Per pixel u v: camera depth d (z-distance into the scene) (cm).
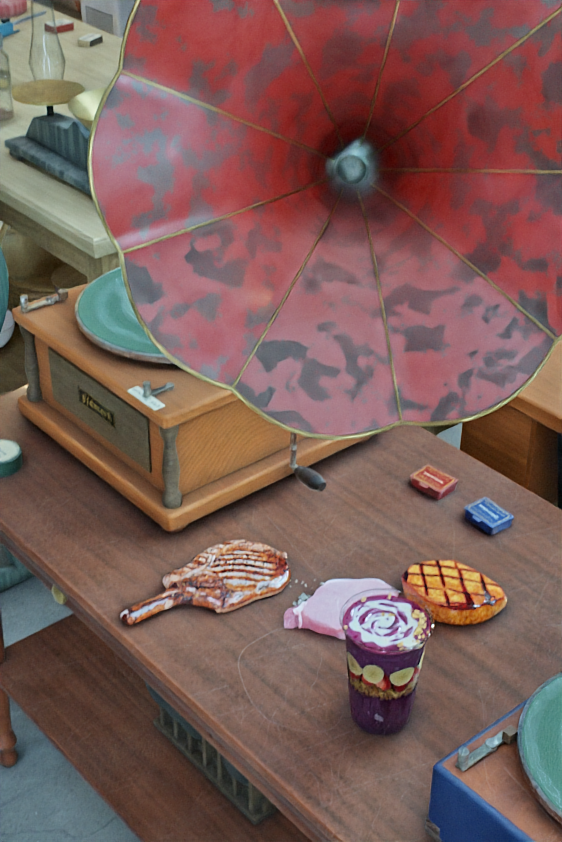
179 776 187.5
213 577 154.8
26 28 316.1
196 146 116.6
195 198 117.5
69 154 233.3
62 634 213.0
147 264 115.6
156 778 187.1
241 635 148.7
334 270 124.6
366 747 134.3
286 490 173.1
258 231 122.2
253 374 117.7
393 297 122.1
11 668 206.2
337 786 129.9
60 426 178.8
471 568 155.0
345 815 126.8
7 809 212.2
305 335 119.1
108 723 196.2
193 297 116.2
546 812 115.4
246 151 121.2
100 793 185.5
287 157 127.6
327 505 170.3
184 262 116.8
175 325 114.9
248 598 152.8
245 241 120.7
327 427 115.3
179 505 163.0
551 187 115.8
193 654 146.0
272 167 125.1
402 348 119.1
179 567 159.1
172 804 183.1
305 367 117.6
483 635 149.0
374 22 116.6
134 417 163.6
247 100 118.8
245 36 114.3
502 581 157.3
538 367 114.4
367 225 131.7
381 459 179.5
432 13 114.4
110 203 112.8
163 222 116.4
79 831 208.6
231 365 117.3
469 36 114.6
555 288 115.0
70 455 179.8
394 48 119.0
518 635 149.1
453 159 123.9
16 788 216.0
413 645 128.7
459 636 148.9
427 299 120.4
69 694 201.4
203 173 117.6
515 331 116.5
